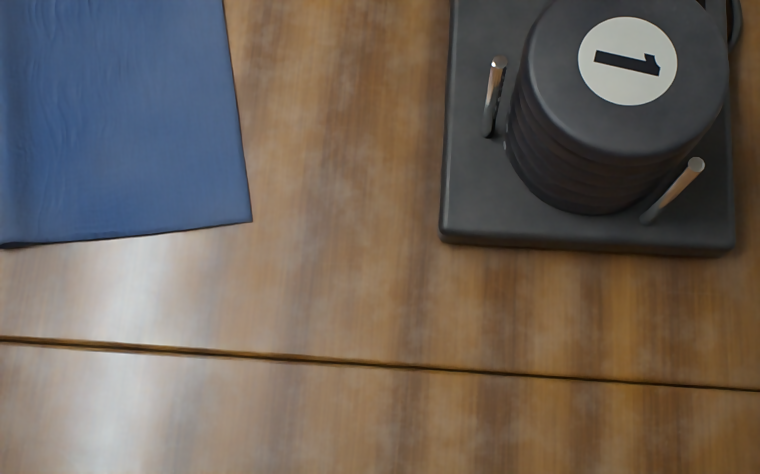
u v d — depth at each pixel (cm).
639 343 47.9
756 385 46.9
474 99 49.7
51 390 49.4
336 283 50.1
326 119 53.1
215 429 48.1
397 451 47.1
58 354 50.0
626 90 38.9
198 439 48.0
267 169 52.4
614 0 40.2
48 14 56.3
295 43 54.7
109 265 51.3
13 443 48.7
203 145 52.8
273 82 54.0
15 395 49.5
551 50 39.7
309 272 50.4
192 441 48.0
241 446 47.8
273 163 52.5
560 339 48.3
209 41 54.8
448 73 50.5
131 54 55.0
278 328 49.5
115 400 49.0
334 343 49.1
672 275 48.9
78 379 49.5
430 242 50.4
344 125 52.9
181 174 52.3
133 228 51.5
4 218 51.0
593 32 39.8
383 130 52.6
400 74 53.6
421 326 49.0
